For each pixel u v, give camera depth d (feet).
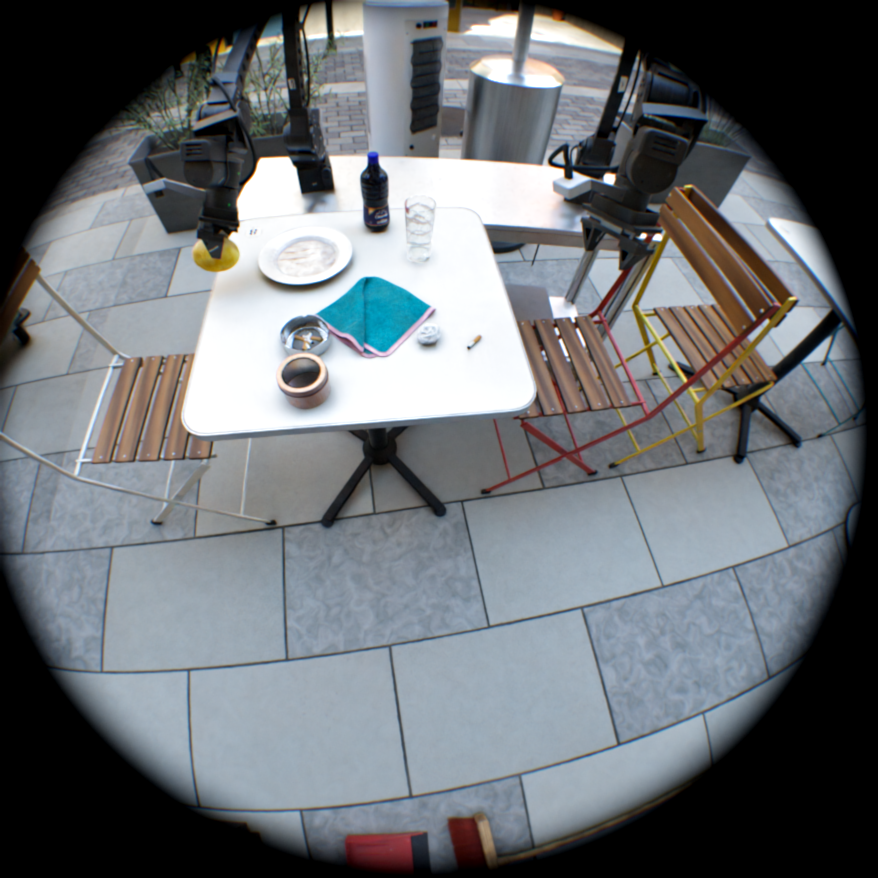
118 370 5.108
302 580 3.899
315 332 2.301
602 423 4.945
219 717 3.240
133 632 3.541
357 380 2.165
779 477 4.642
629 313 5.972
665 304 6.133
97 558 3.869
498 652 3.635
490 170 3.711
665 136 1.275
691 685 3.471
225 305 2.423
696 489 4.531
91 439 4.570
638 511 4.377
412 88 4.608
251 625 3.663
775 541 4.215
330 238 2.709
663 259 6.752
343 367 2.206
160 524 4.102
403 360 2.246
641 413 5.045
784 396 5.318
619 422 4.962
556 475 4.568
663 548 4.169
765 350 5.768
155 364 3.289
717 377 3.452
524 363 2.266
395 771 3.111
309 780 3.036
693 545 4.189
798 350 4.088
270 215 3.215
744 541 4.216
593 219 1.930
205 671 3.428
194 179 1.850
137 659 3.420
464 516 4.288
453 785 3.066
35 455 2.400
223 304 2.427
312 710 3.329
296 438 4.688
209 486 4.347
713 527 4.297
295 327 2.303
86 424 4.672
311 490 4.373
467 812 2.952
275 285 2.522
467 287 2.567
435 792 3.034
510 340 2.350
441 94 4.998
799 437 4.828
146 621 3.605
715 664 3.562
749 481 4.603
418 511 4.298
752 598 3.889
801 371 5.601
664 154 1.319
